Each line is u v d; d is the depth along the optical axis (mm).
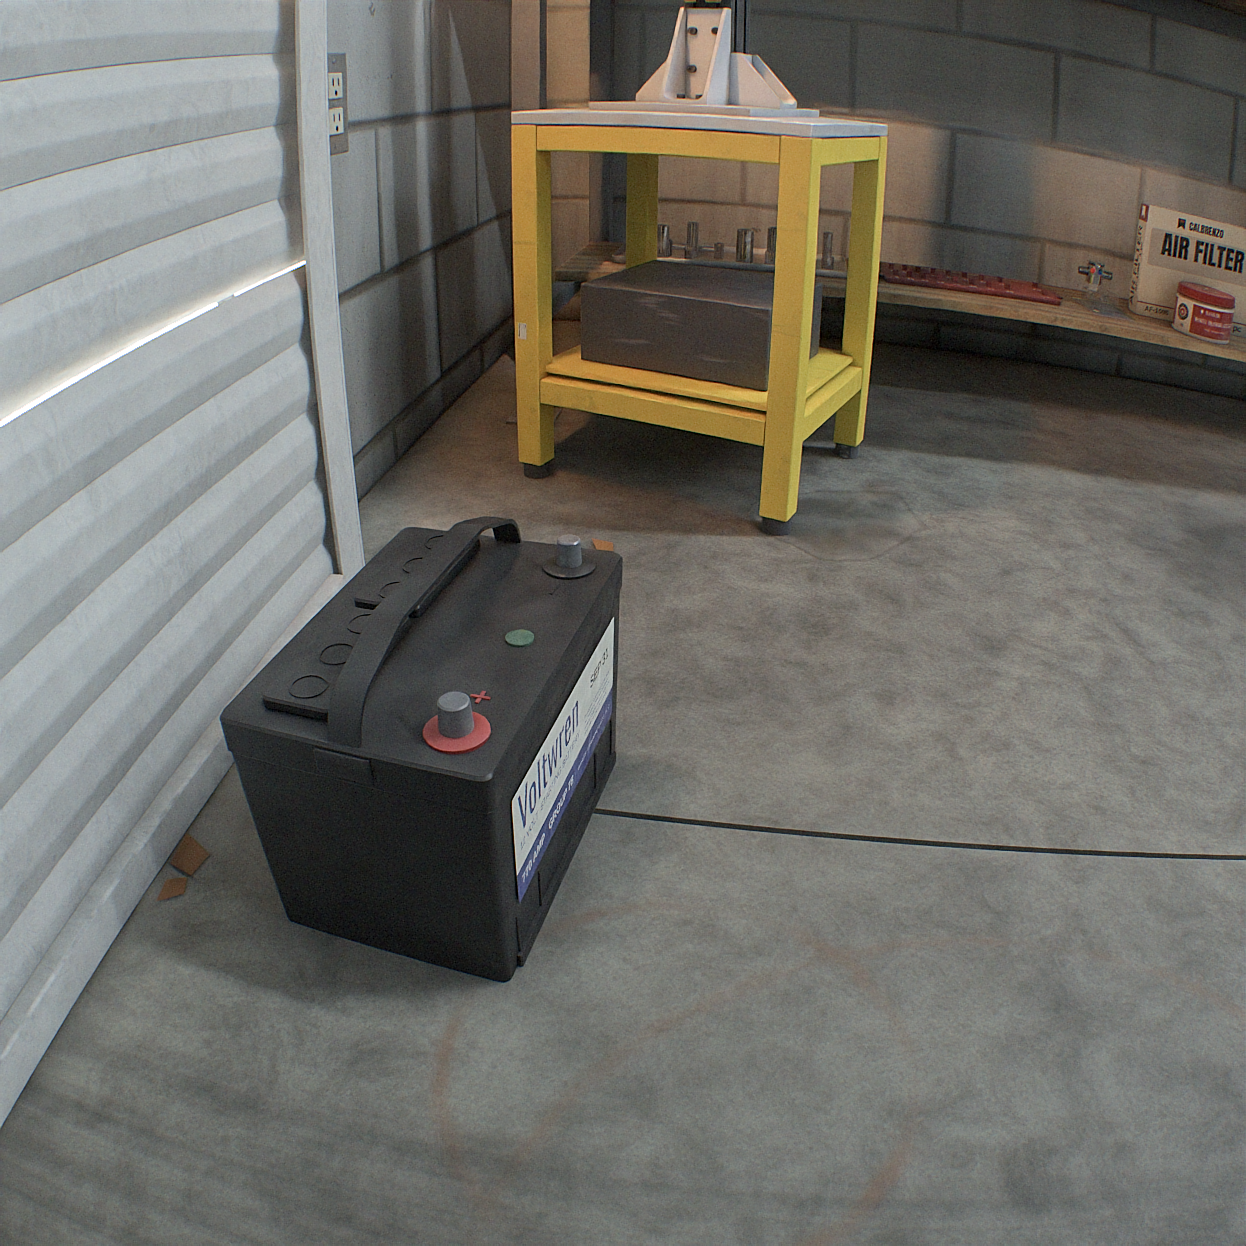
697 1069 541
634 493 1230
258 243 745
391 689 564
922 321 1859
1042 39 1498
